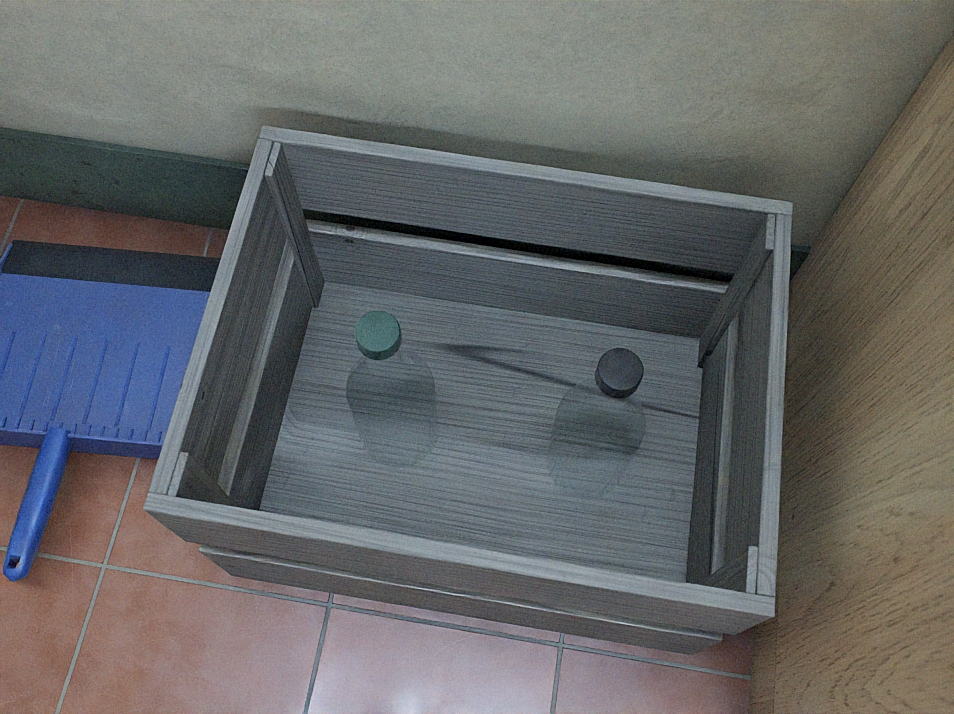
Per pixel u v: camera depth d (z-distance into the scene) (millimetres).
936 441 507
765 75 635
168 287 924
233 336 689
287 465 848
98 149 853
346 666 791
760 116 674
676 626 702
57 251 941
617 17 610
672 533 827
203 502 602
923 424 527
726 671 792
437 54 671
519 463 850
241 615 807
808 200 756
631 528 828
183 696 781
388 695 783
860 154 694
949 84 566
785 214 690
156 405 878
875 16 574
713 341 832
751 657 797
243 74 728
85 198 942
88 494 846
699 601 581
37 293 921
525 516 831
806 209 768
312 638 800
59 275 927
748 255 735
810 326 777
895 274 605
